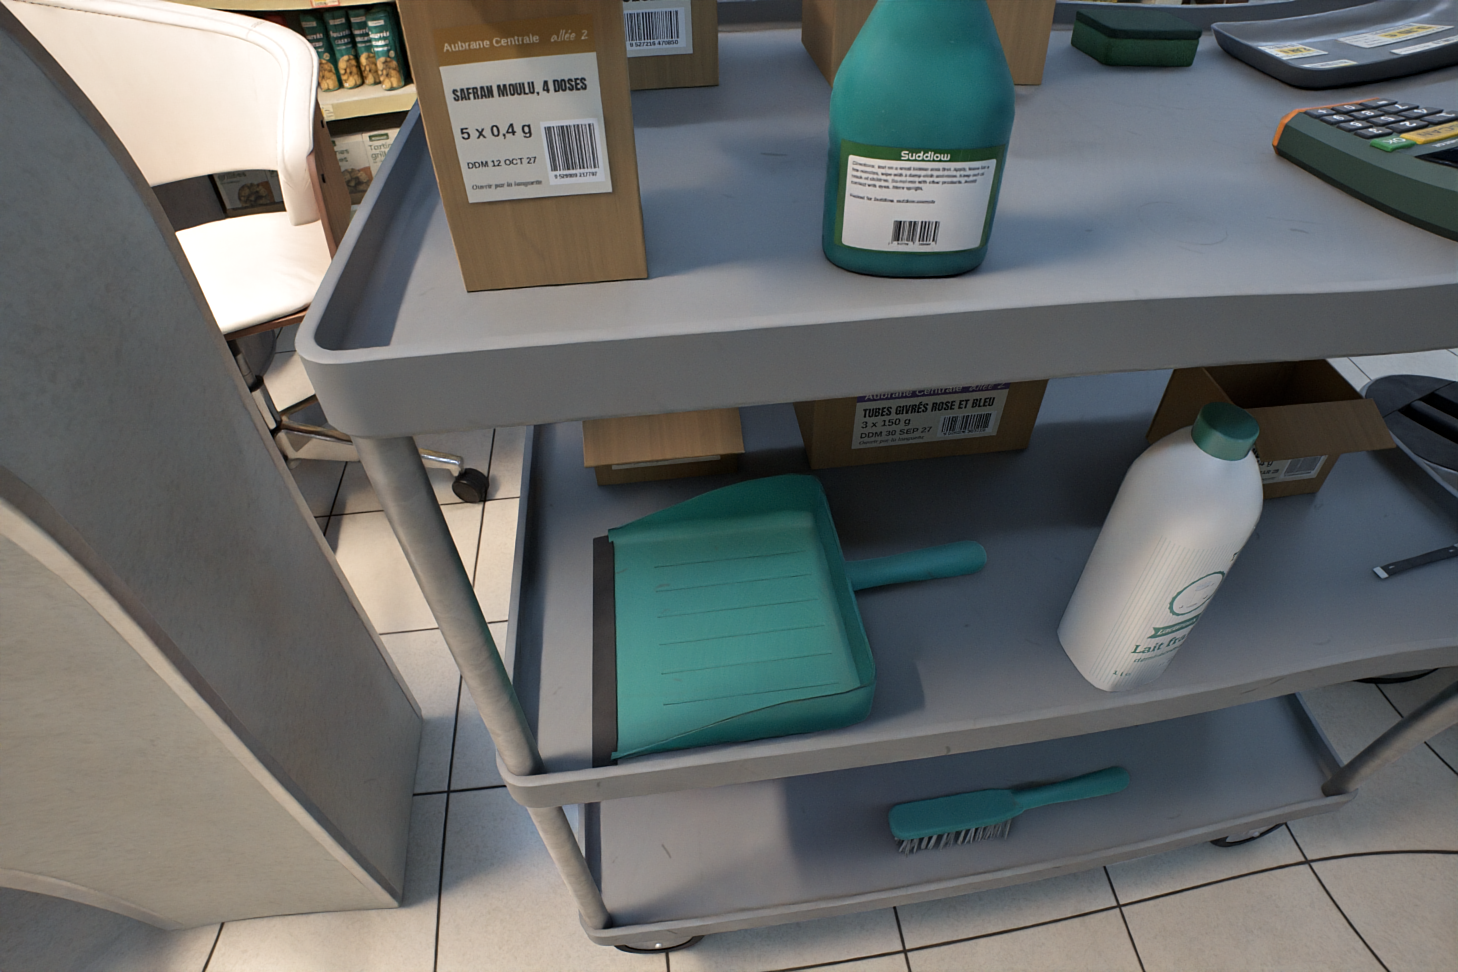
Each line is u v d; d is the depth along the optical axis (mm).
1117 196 458
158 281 633
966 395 774
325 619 923
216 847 842
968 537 752
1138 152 509
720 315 367
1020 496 790
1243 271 400
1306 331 358
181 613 630
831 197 374
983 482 804
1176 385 787
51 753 669
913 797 942
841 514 773
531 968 980
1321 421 693
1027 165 487
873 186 357
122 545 562
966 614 689
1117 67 645
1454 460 1065
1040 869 856
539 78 318
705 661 653
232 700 693
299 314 1139
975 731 590
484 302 375
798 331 321
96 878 846
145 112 1242
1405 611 683
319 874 920
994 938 1006
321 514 1544
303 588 874
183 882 894
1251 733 990
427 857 1080
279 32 1186
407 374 309
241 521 751
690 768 569
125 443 576
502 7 297
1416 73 630
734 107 554
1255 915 1008
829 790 949
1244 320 348
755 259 403
